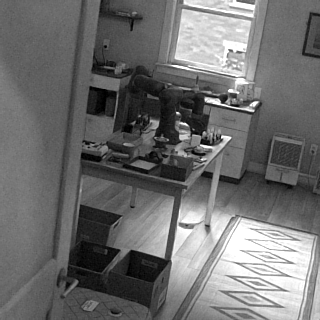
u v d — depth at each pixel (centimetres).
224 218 552.7
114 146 429.3
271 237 525.8
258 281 445.0
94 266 405.8
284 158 654.2
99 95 687.9
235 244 501.2
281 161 655.6
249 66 670.9
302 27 648.5
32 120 161.9
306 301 425.7
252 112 620.3
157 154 417.7
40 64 159.3
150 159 415.4
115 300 349.8
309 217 586.3
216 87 687.5
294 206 609.6
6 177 153.6
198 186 624.1
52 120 175.5
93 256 405.1
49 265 198.3
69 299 343.2
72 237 417.9
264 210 586.7
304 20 646.3
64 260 210.9
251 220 556.4
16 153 156.5
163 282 381.6
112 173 400.9
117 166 397.8
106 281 386.8
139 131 476.5
